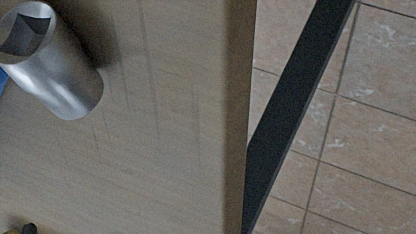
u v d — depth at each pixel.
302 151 2.027
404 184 1.912
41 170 0.473
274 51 1.715
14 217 0.608
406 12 1.410
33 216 0.576
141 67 0.301
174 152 0.352
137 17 0.272
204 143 0.329
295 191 2.243
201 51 0.270
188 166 0.358
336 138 1.890
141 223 0.462
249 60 0.301
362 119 1.766
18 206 0.573
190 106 0.308
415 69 1.529
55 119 0.391
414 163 1.811
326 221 2.307
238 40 0.270
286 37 1.651
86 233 0.542
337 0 0.930
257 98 1.917
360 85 1.662
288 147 0.870
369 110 1.723
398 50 1.507
